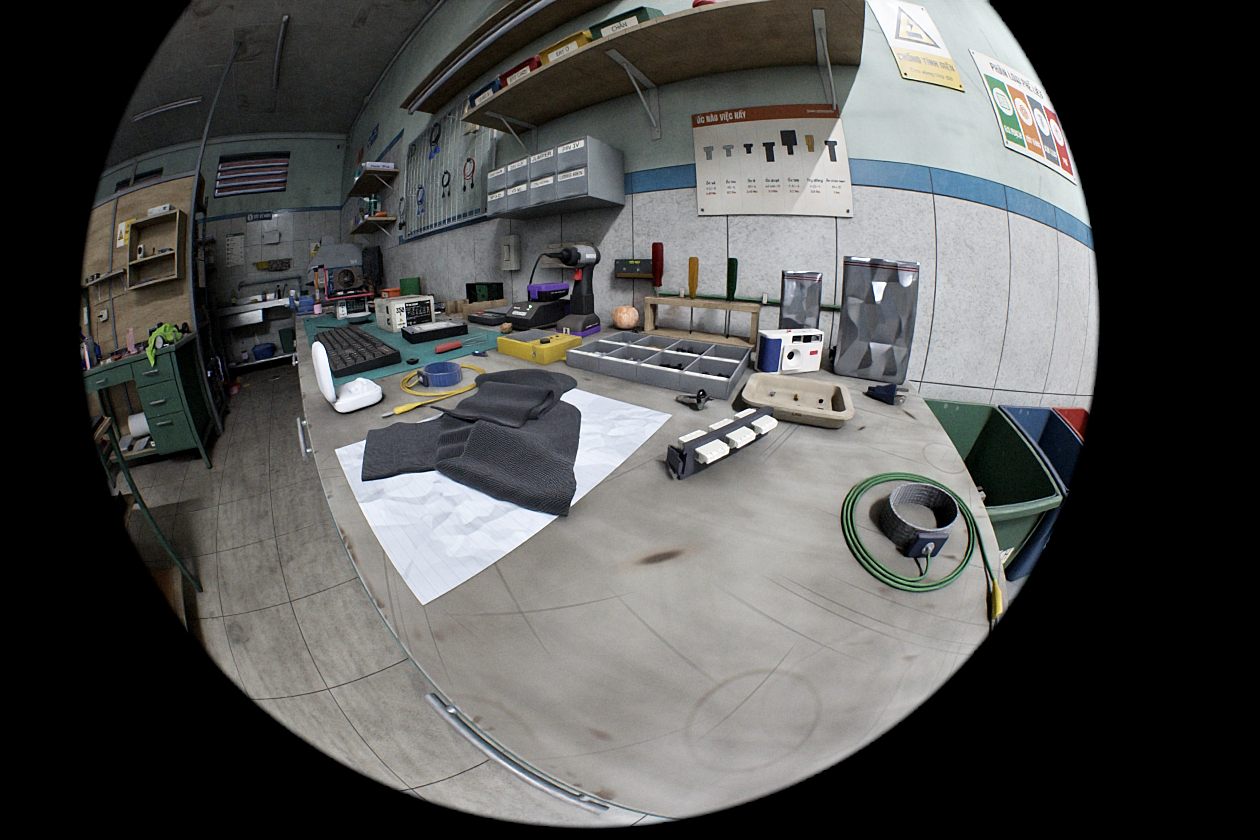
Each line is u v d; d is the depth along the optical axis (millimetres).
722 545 150
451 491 204
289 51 1097
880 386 295
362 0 1013
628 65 578
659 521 180
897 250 419
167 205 519
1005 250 211
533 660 81
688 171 681
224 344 2077
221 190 2225
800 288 458
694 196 685
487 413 329
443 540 154
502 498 194
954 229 313
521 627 101
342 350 498
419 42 1551
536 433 291
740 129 579
